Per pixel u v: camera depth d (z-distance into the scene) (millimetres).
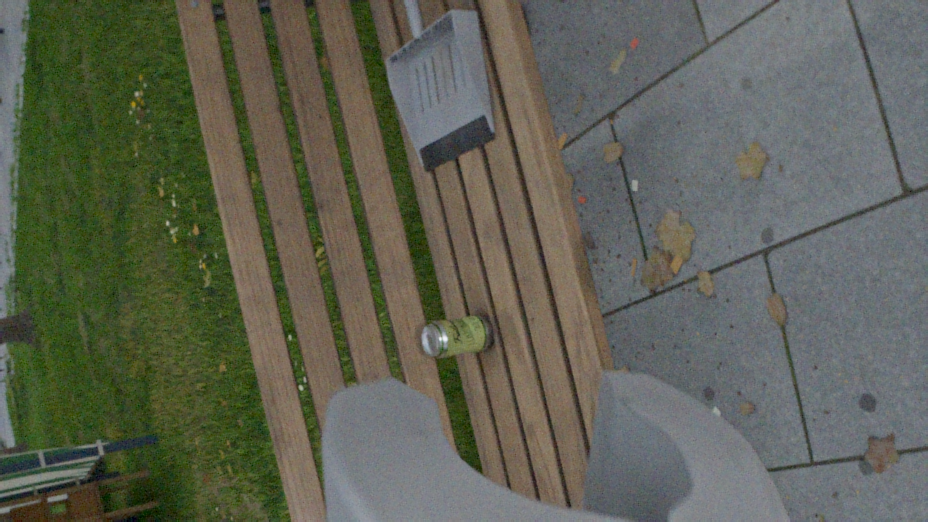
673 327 1740
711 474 163
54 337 11248
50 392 12809
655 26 1567
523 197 1349
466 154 1447
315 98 1550
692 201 1612
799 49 1319
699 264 1638
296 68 1542
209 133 1508
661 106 1613
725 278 1590
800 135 1367
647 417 185
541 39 1854
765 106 1410
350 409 191
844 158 1309
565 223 1278
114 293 6552
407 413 185
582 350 1311
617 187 1776
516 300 1432
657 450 183
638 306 1813
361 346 1571
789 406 1534
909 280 1268
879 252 1301
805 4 1283
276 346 1538
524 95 1277
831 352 1428
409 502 152
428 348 1494
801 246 1427
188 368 4808
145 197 4972
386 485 156
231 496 4586
